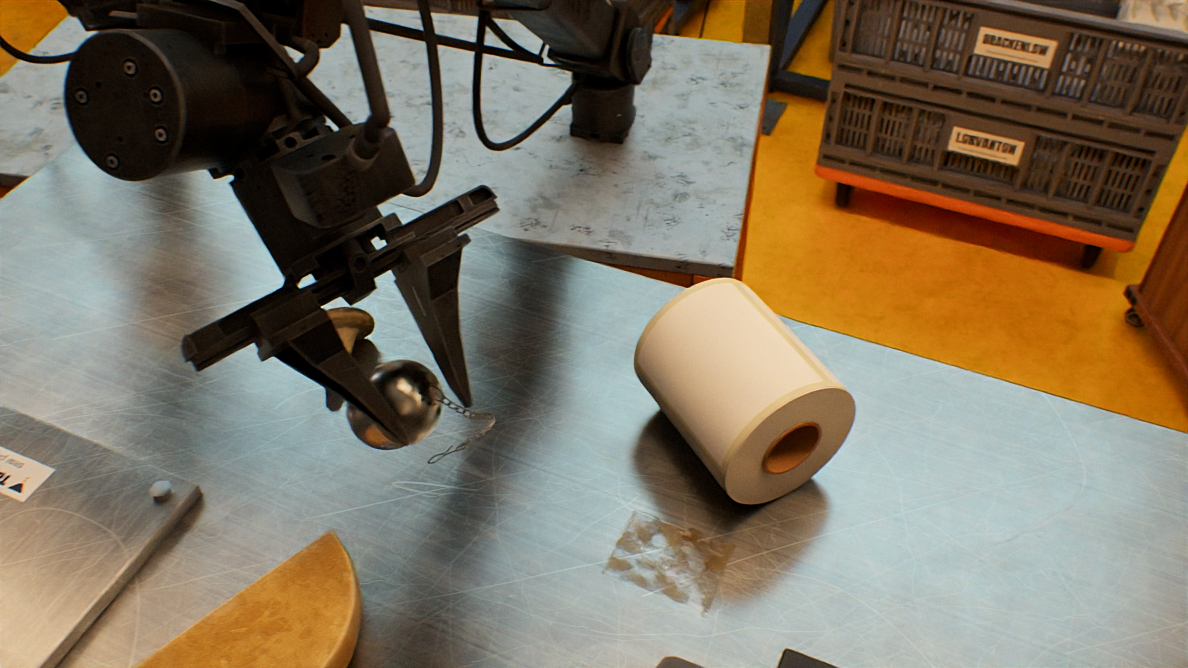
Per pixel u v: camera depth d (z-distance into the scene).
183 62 0.447
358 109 1.092
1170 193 2.314
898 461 0.665
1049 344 1.997
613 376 0.717
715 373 0.607
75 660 0.574
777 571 0.610
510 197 0.988
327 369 0.511
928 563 0.614
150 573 0.612
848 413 0.621
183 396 0.707
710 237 0.946
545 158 1.031
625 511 0.640
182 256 0.806
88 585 0.593
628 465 0.664
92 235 0.824
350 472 0.662
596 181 1.005
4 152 1.043
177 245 0.815
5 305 0.769
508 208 0.977
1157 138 1.856
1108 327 2.028
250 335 0.510
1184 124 1.817
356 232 0.510
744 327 0.620
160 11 0.472
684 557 0.617
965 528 0.630
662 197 0.987
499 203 0.982
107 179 0.874
